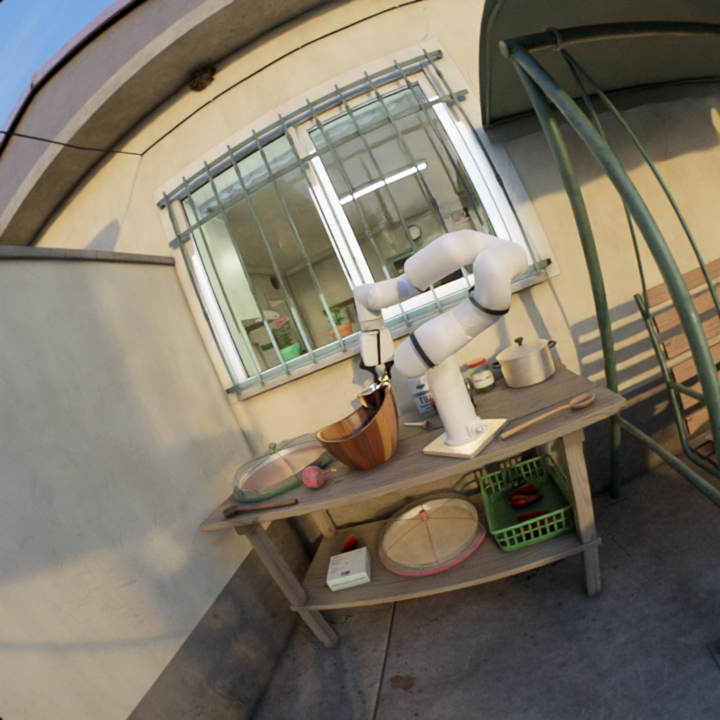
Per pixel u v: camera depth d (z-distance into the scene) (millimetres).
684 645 490
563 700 564
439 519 1198
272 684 970
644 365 1209
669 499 1042
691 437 1204
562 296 1236
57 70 1192
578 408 786
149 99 1292
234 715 759
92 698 429
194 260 1497
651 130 996
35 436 667
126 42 1089
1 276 655
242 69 1273
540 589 1020
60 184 1457
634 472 1294
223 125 1346
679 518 924
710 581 609
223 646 919
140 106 1303
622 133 1036
